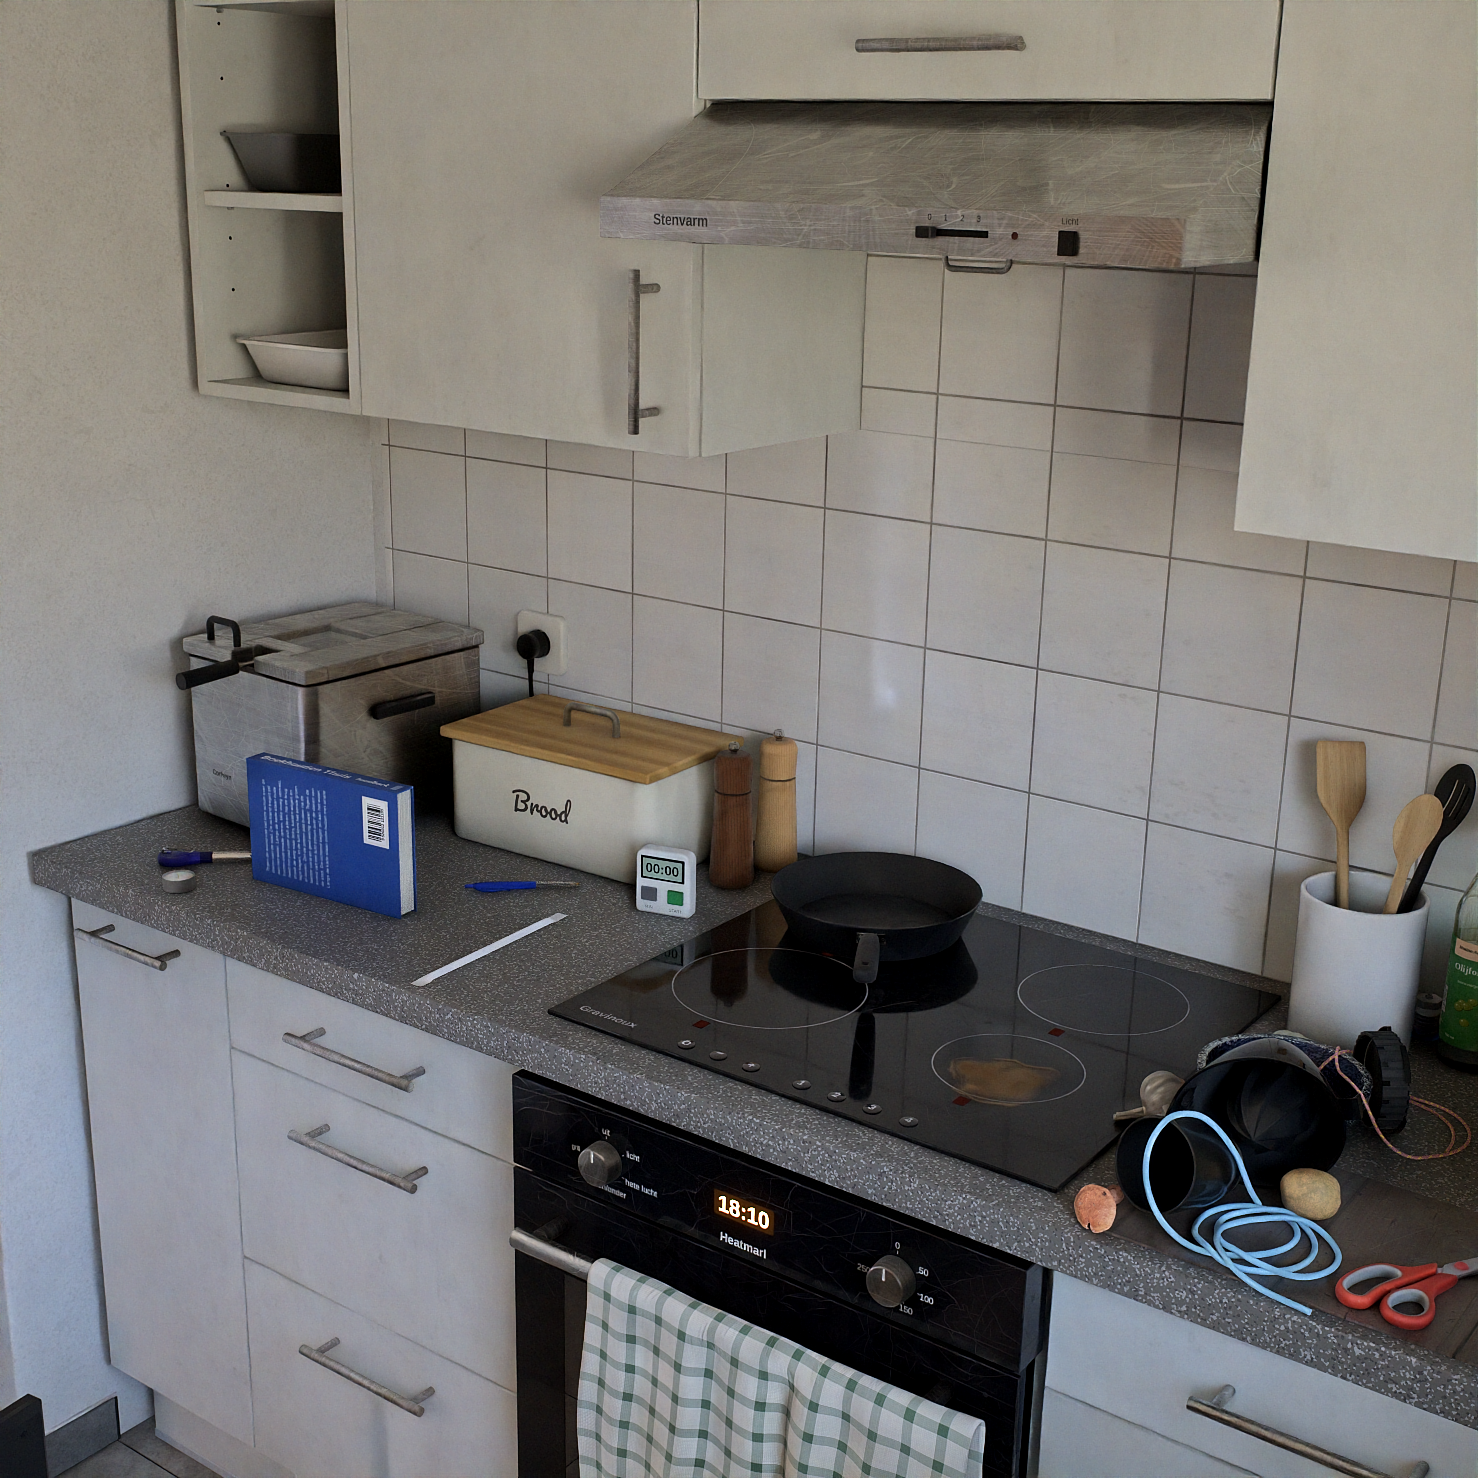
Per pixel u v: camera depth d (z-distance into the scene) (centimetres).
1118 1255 160.1
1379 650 198.6
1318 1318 151.4
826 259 217.9
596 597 260.5
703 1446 185.8
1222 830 213.6
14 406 233.2
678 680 255.2
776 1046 194.2
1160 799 217.2
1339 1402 155.5
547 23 203.0
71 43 230.2
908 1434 169.2
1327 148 158.6
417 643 250.4
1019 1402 170.1
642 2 195.3
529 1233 195.5
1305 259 161.7
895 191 169.4
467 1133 212.0
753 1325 180.1
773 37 187.2
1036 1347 170.9
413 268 222.2
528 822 244.7
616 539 256.1
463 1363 221.5
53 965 253.0
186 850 241.5
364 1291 229.6
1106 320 208.3
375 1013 216.8
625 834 236.0
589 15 199.6
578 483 257.8
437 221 218.4
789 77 187.1
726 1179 184.5
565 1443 207.5
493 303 216.2
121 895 234.2
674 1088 186.4
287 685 238.9
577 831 240.3
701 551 248.1
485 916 227.2
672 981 208.9
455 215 216.6
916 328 222.3
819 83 185.3
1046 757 224.7
